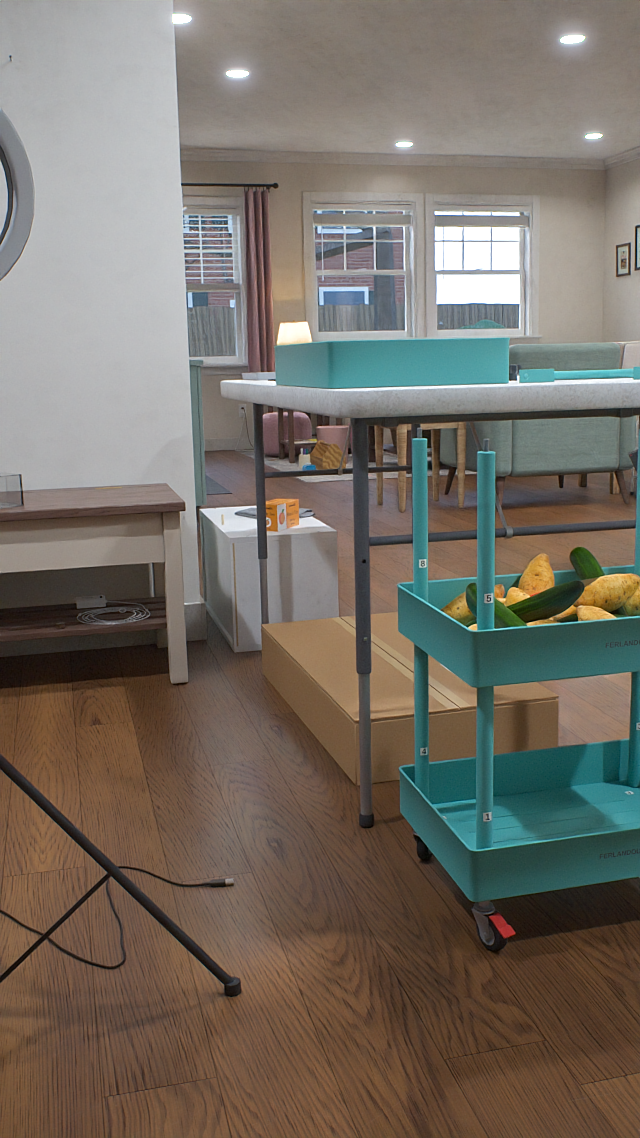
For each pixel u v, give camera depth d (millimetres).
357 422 1687
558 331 10318
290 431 8172
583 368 5434
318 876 1648
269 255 9357
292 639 2553
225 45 6164
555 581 1685
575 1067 1188
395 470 2865
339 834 1792
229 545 2882
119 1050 1238
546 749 1735
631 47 6389
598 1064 1192
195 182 9259
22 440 2869
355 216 9653
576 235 10190
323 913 1537
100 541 2549
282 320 9653
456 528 4960
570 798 1711
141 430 2941
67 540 2529
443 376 1730
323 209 9599
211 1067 1204
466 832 1598
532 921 1500
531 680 1359
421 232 9804
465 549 4414
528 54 6496
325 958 1420
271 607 2937
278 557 2916
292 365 1933
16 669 2820
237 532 2959
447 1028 1264
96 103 2766
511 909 1534
